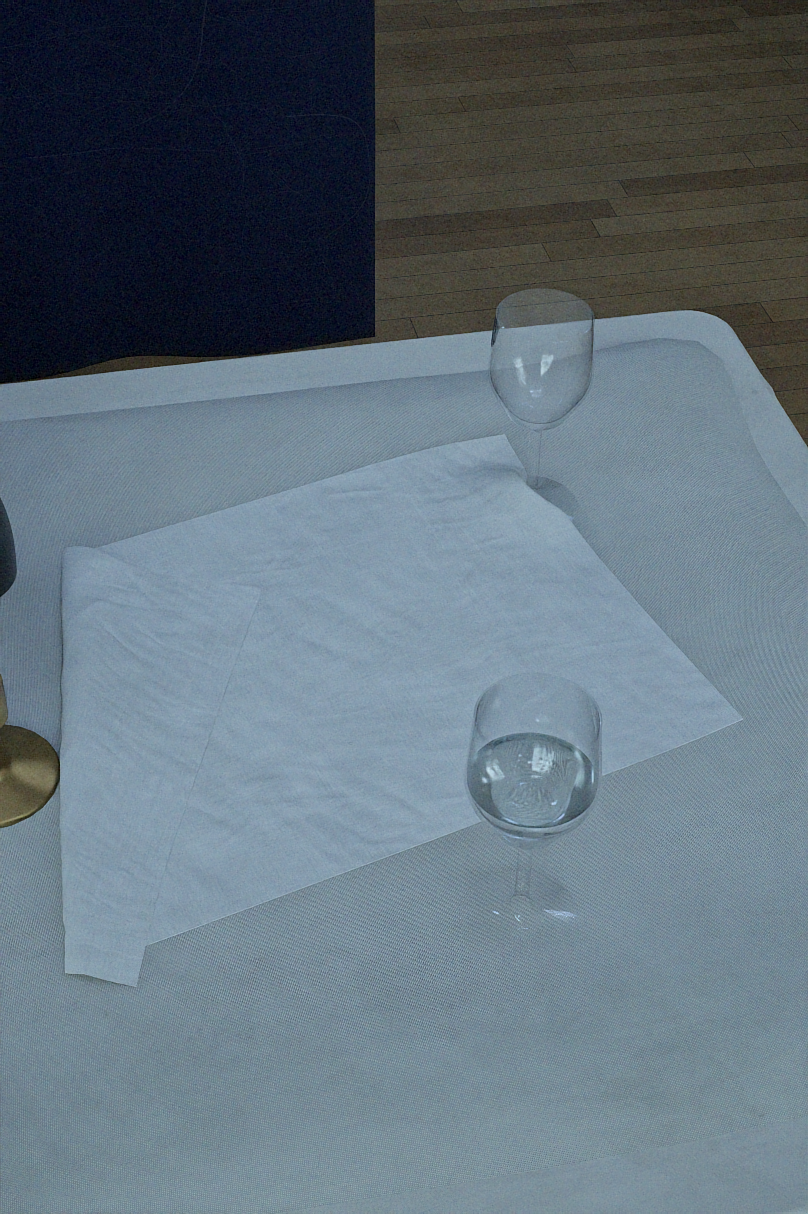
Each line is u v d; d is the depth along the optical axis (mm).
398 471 1290
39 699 1123
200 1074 921
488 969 977
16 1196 868
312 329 2652
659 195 3088
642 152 3198
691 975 973
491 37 3524
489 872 1029
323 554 1227
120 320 2595
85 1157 884
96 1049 934
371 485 1279
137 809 1055
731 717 1117
